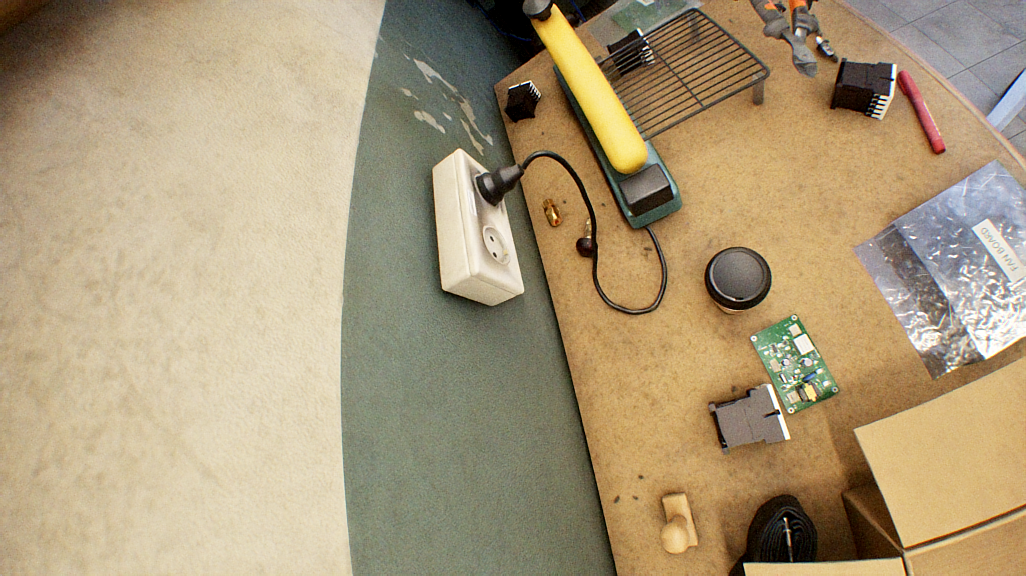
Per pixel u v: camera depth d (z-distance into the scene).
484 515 0.223
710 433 0.331
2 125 0.066
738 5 0.449
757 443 0.299
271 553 0.108
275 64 0.220
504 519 0.237
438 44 0.585
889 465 0.151
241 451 0.120
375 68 0.352
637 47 0.499
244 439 0.123
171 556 0.078
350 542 0.140
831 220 0.310
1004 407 0.112
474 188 0.324
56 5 0.085
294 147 0.214
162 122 0.134
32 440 0.057
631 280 0.446
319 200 0.219
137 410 0.091
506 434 0.289
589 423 0.420
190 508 0.092
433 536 0.181
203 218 0.143
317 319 0.184
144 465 0.086
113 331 0.093
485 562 0.201
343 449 0.163
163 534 0.080
